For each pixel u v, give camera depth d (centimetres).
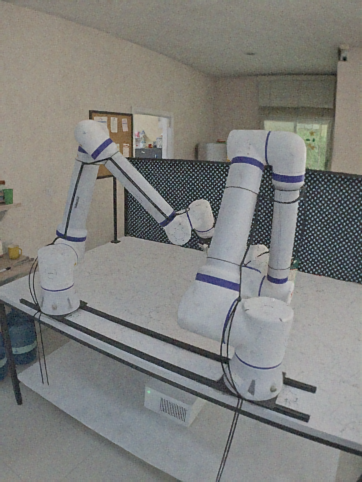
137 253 230.9
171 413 162.9
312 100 404.4
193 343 127.2
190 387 106.2
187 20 243.5
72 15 232.8
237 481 124.8
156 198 133.7
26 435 179.0
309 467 125.2
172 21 247.7
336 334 125.2
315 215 178.2
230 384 89.4
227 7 208.9
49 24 230.3
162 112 381.7
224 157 435.1
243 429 153.8
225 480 126.1
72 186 150.1
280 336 86.2
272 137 98.9
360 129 272.3
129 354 121.7
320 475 119.8
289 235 109.5
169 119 403.0
